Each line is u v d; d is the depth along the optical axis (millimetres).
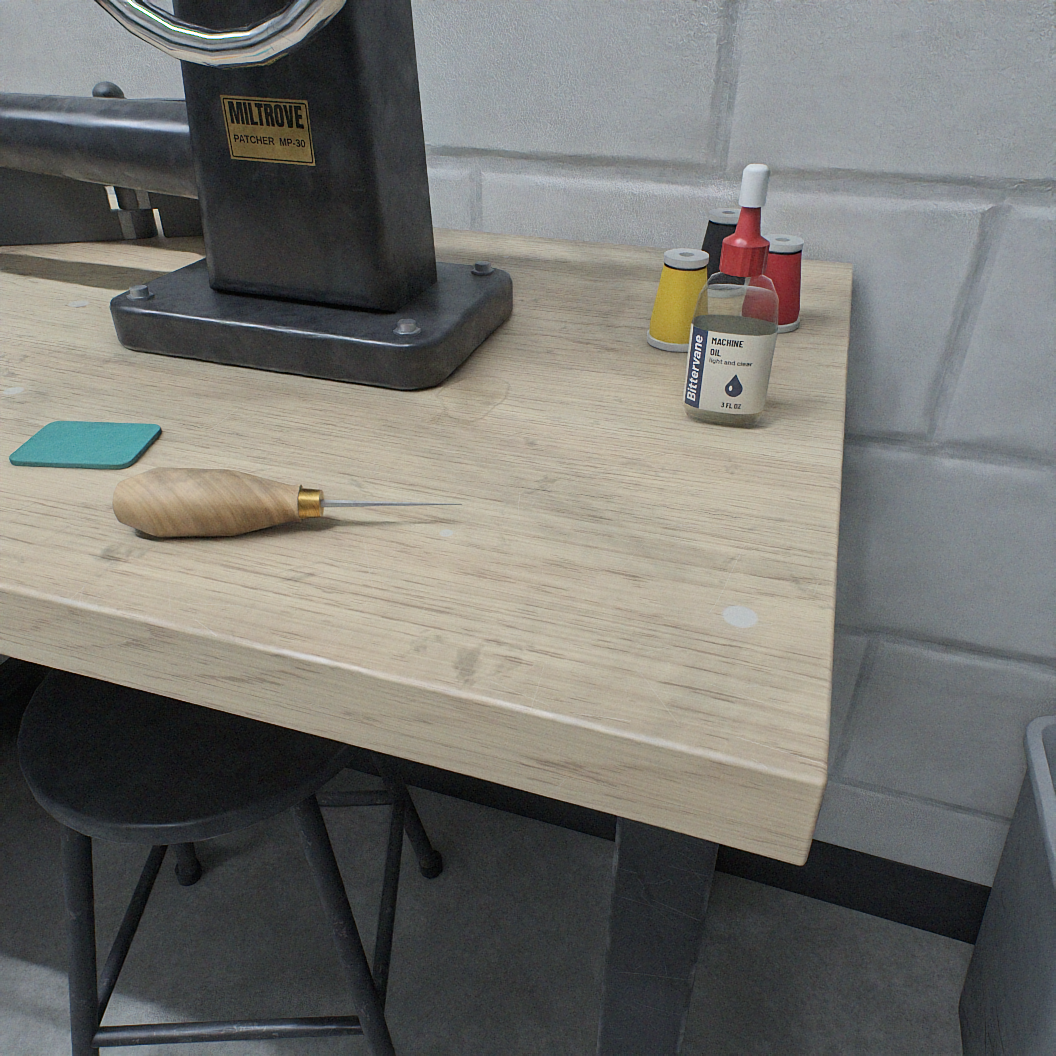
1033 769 747
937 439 733
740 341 408
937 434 731
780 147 658
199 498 336
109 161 512
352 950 725
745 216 388
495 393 469
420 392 470
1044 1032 688
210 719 677
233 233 489
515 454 410
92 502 372
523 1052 914
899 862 992
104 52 792
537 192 732
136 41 777
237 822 615
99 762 642
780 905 1055
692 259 498
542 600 315
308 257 482
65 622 321
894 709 888
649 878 354
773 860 1051
